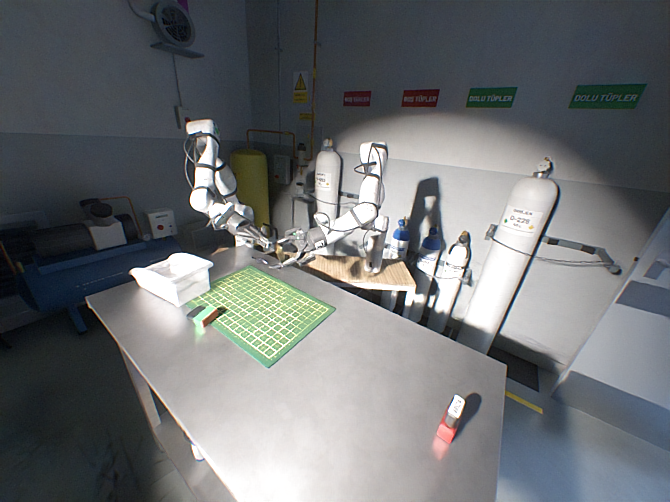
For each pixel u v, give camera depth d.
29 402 1.336
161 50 1.985
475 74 1.546
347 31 1.912
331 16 1.949
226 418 0.499
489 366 0.668
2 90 1.457
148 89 1.991
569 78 1.326
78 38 1.629
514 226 1.450
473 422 0.529
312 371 0.613
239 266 1.048
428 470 0.446
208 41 2.230
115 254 1.808
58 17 1.541
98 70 1.742
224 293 0.866
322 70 2.126
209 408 0.514
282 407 0.527
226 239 2.988
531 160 1.513
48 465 1.104
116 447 1.183
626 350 1.311
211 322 0.734
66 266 1.613
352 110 2.077
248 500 0.392
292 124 2.481
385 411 0.536
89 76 1.716
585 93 1.307
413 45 1.690
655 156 1.237
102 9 1.675
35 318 1.848
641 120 1.229
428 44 1.640
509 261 1.515
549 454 1.297
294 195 2.755
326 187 2.174
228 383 0.567
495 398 0.584
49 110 1.619
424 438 0.493
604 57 1.238
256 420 0.500
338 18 1.923
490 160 1.631
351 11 1.854
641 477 1.234
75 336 1.754
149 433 1.246
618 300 1.267
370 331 0.755
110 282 1.794
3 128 1.498
